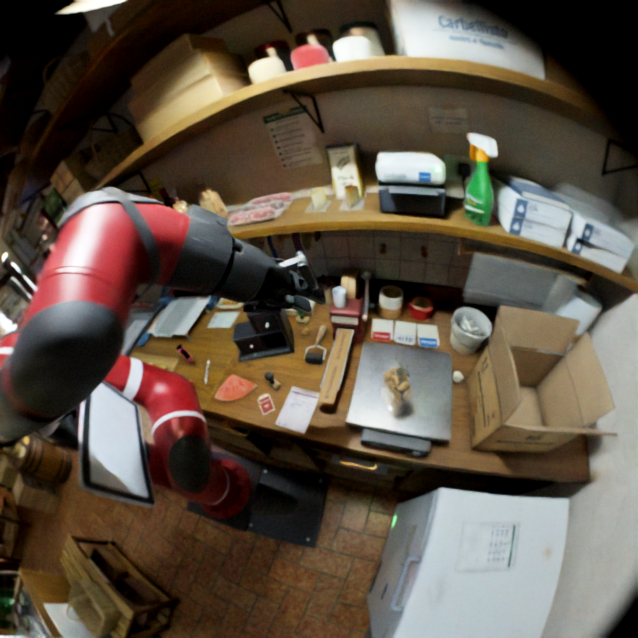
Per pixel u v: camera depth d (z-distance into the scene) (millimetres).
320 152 556
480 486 1015
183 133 421
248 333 890
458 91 223
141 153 432
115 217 146
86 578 912
